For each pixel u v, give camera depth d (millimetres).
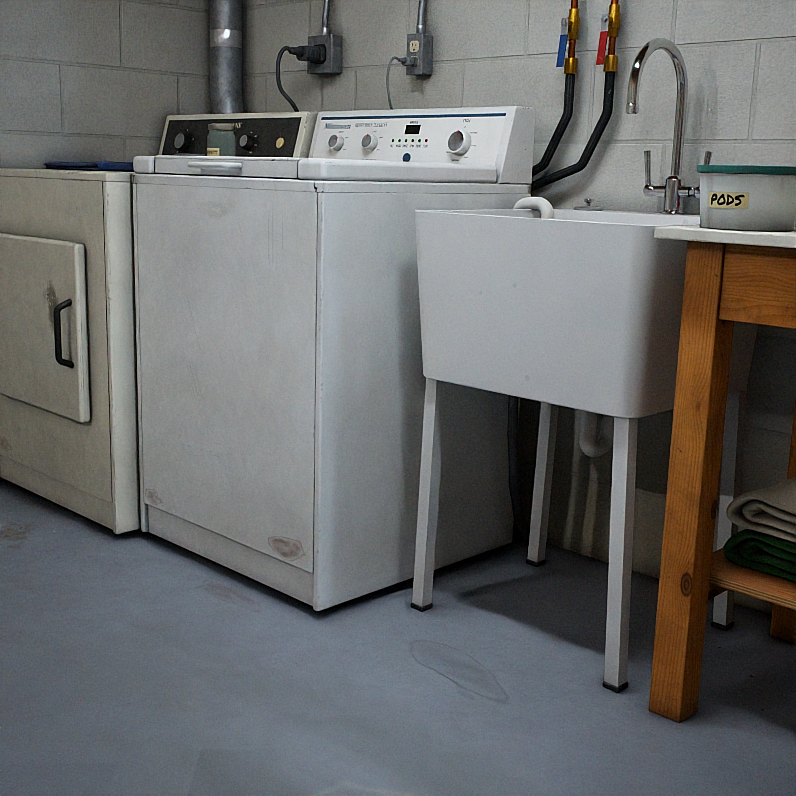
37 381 2825
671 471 1828
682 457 1809
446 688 1989
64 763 1707
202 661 2071
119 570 2523
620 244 1821
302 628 2232
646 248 1800
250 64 3377
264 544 2366
